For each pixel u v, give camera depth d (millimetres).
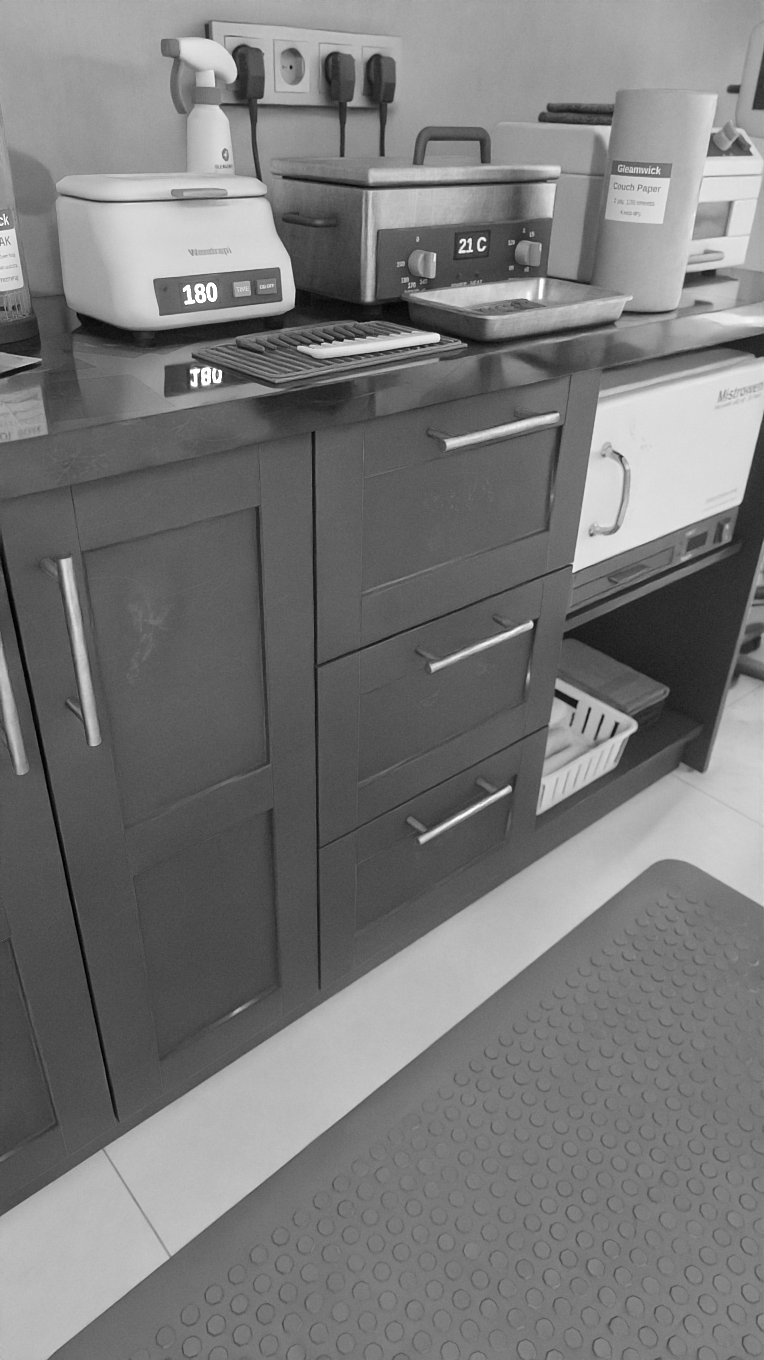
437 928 1462
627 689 1716
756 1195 1107
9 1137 962
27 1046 925
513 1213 1079
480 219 1083
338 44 1200
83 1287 1008
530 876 1566
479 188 1063
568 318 992
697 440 1330
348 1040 1283
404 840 1219
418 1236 1055
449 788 1226
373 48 1234
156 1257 1036
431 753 1165
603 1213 1084
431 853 1277
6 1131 955
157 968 1004
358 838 1137
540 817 1516
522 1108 1195
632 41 1564
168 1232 1060
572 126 1177
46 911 860
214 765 933
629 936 1449
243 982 1116
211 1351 953
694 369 1315
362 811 1120
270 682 927
